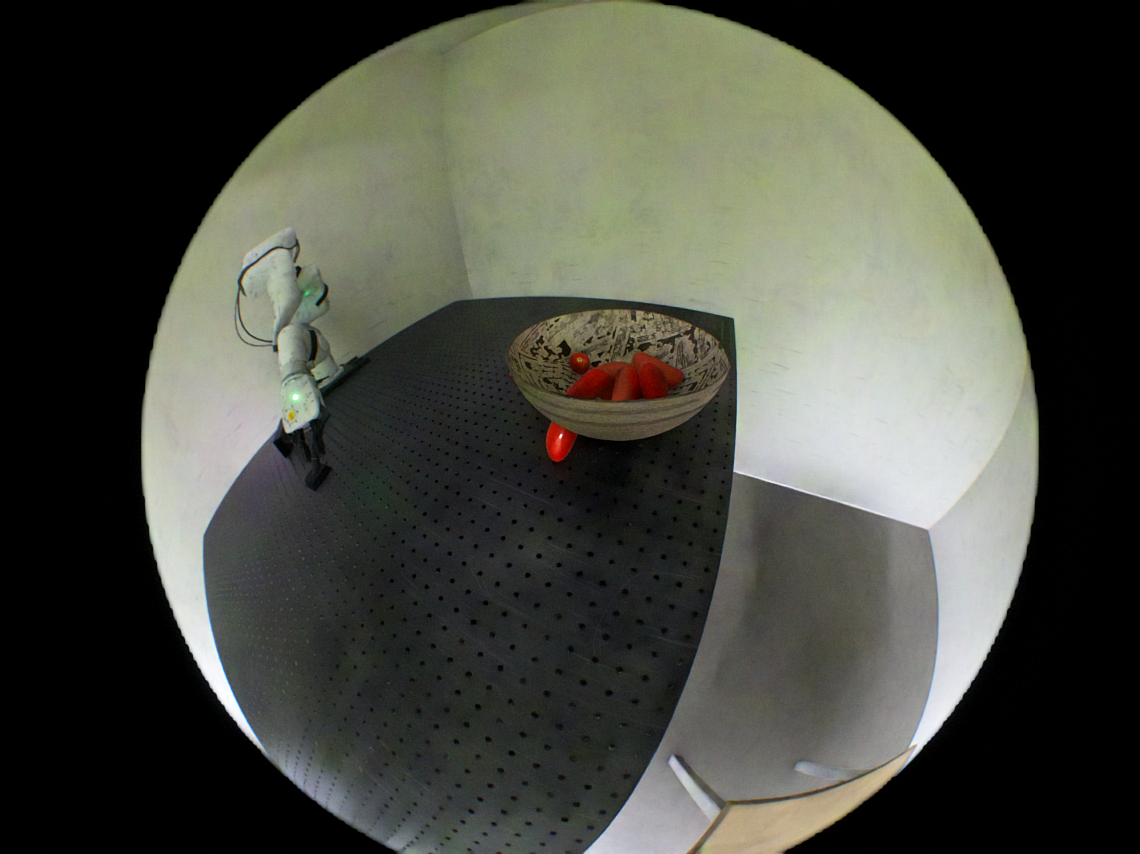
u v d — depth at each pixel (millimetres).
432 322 960
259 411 479
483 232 1014
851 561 917
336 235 522
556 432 346
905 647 462
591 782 112
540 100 459
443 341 763
